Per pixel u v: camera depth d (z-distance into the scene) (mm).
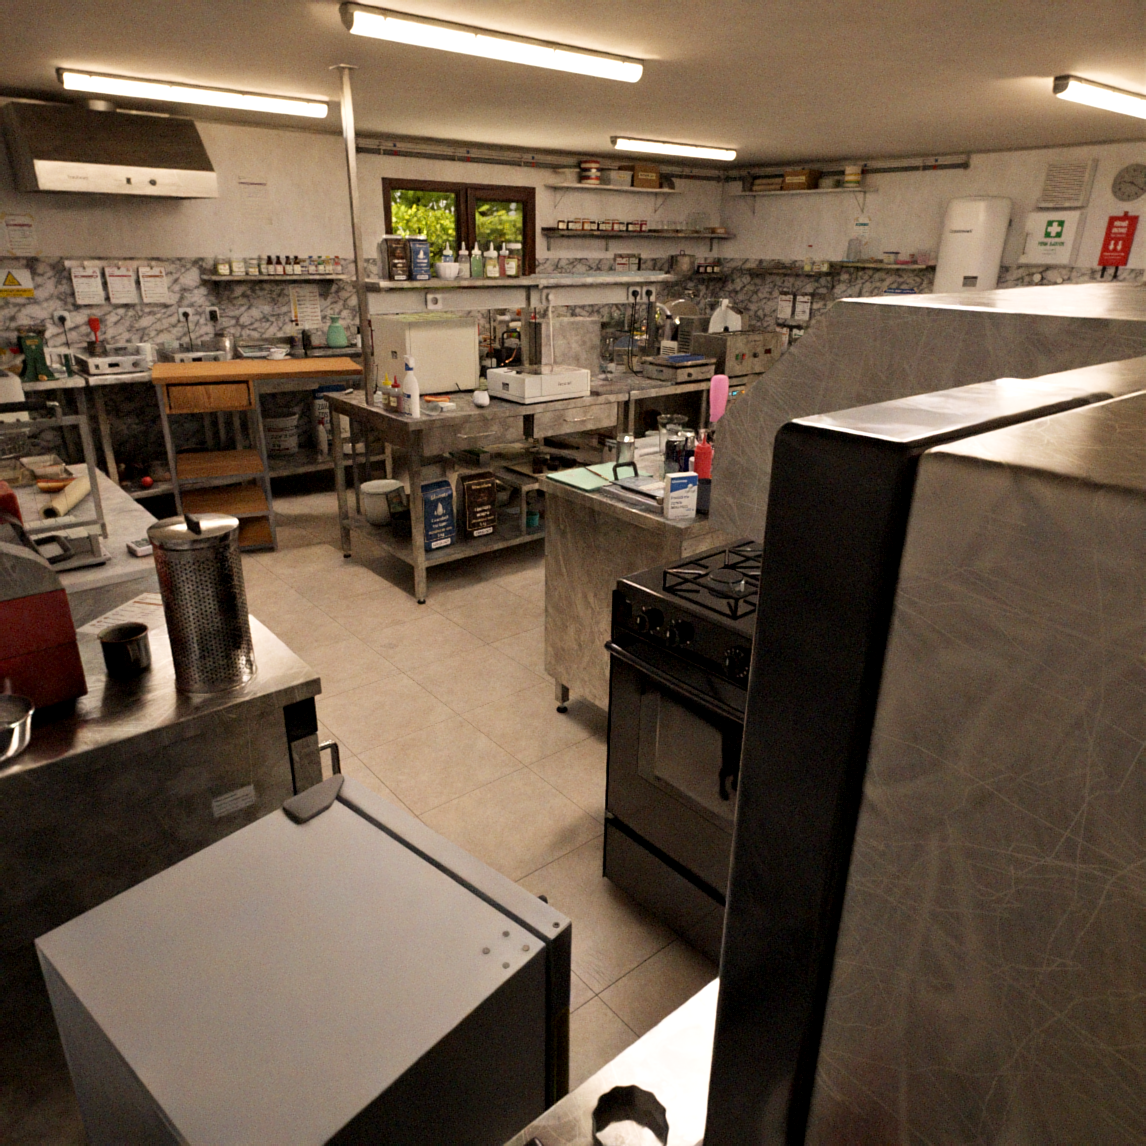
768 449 789
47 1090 1471
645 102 4312
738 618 1794
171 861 1492
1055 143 5951
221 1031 918
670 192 7588
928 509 154
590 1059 1836
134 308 5313
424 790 2711
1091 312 593
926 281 6914
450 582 4345
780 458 177
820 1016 209
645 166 7272
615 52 3173
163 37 3092
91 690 1504
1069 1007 155
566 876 2355
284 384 5351
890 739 172
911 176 6824
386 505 4463
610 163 7264
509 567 4555
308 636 3737
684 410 5150
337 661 3521
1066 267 6122
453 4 2559
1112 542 132
